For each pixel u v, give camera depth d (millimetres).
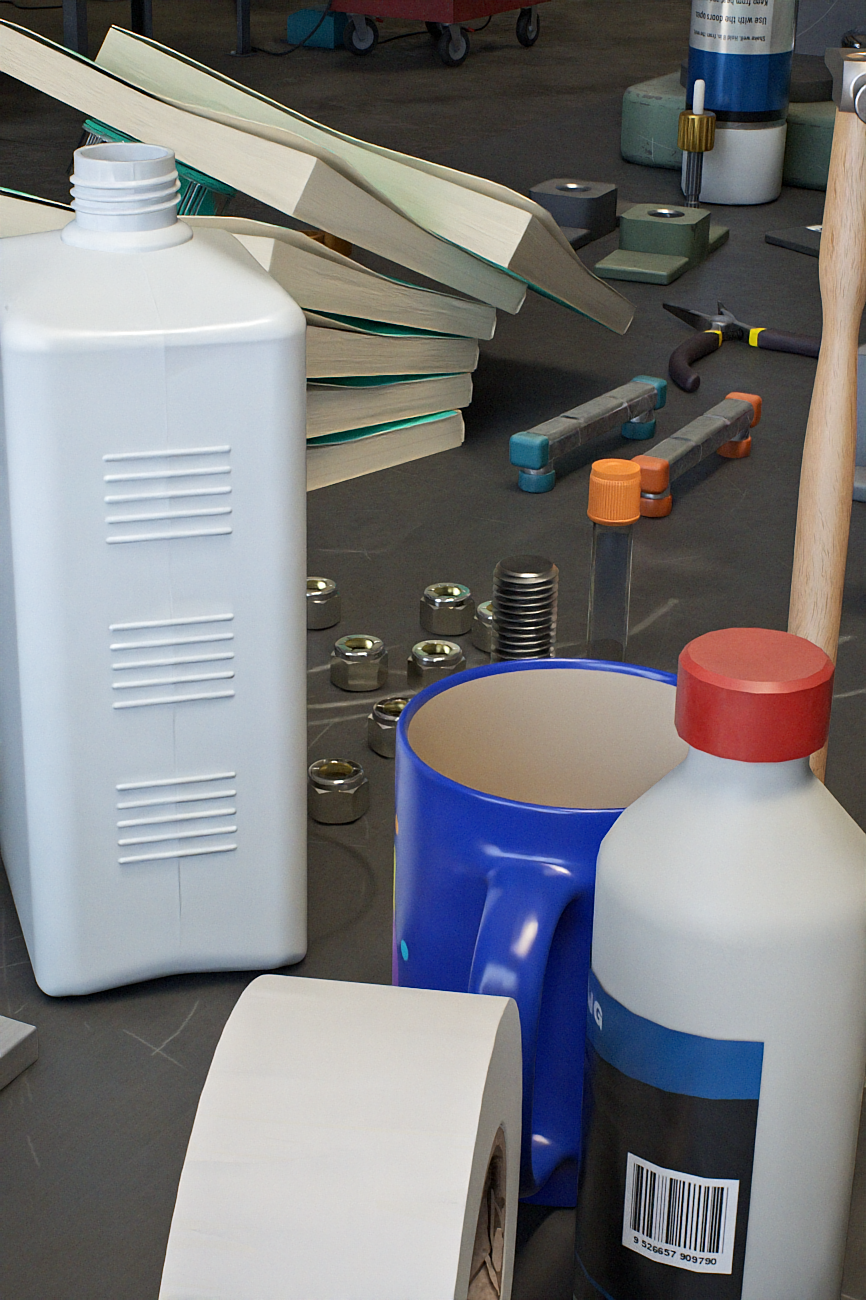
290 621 572
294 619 573
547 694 558
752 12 1424
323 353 936
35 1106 557
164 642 563
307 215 912
